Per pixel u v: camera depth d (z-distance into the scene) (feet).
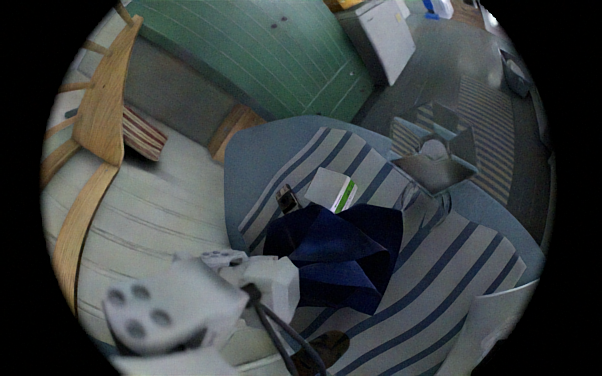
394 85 4.175
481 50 1.702
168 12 0.925
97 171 0.607
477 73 2.114
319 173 0.807
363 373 0.371
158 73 2.340
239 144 1.802
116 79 0.520
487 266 0.286
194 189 1.916
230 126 3.432
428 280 0.456
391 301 0.512
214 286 0.170
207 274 0.185
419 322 0.388
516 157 1.250
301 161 1.110
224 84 3.013
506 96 1.302
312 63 3.037
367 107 4.547
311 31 2.558
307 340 0.618
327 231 0.673
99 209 0.526
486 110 1.985
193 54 1.810
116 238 0.550
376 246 0.568
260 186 1.279
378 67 3.675
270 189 1.190
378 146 0.821
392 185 0.706
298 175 1.080
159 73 2.358
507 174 1.463
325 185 0.763
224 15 1.581
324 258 0.571
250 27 1.980
